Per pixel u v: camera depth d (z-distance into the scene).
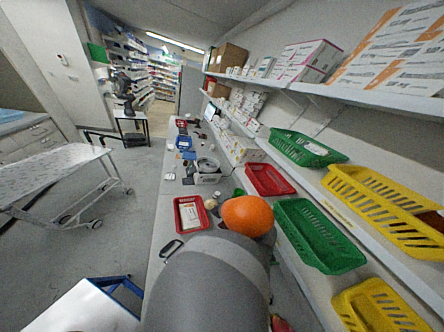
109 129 2.826
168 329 0.101
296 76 0.472
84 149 1.071
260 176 0.733
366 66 0.298
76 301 0.458
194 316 0.103
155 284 0.139
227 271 0.133
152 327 0.109
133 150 2.514
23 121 1.171
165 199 0.843
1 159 1.034
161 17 1.621
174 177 1.021
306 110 0.597
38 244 1.102
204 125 2.302
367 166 0.402
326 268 0.319
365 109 0.413
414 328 0.289
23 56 1.124
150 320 0.114
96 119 2.615
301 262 0.391
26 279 0.935
